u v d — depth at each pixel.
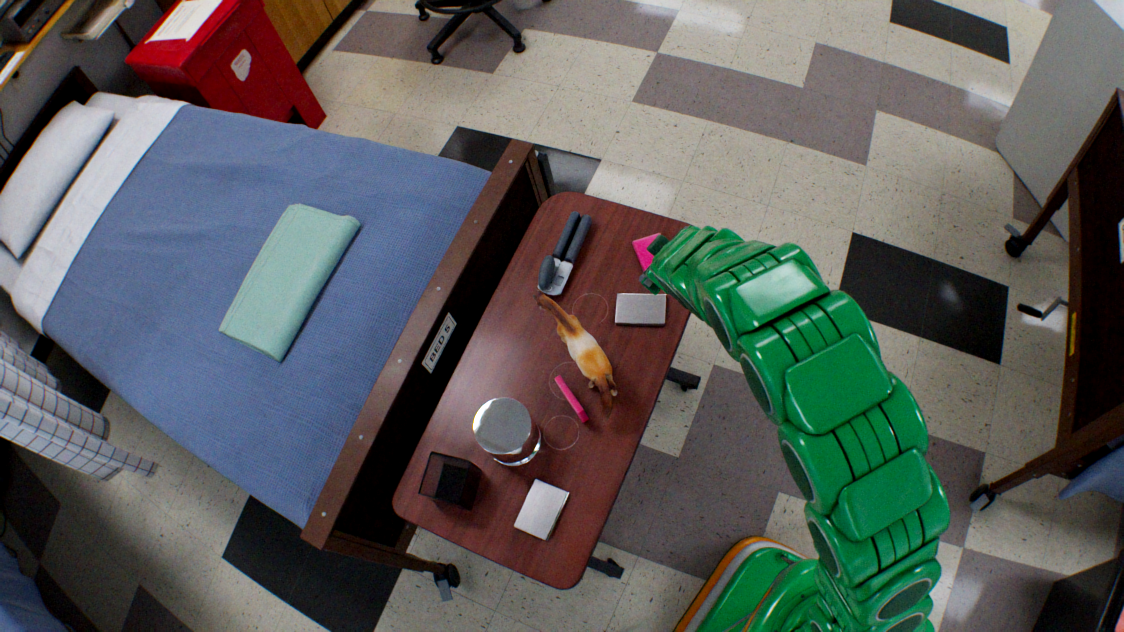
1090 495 1.575
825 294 0.537
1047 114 1.810
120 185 1.737
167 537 1.896
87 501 1.985
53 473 2.056
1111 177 1.245
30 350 2.224
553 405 1.209
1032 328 1.855
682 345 2.001
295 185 1.595
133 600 1.794
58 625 1.242
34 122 1.874
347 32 2.930
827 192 2.181
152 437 2.077
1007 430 1.727
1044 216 1.742
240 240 1.540
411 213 1.500
